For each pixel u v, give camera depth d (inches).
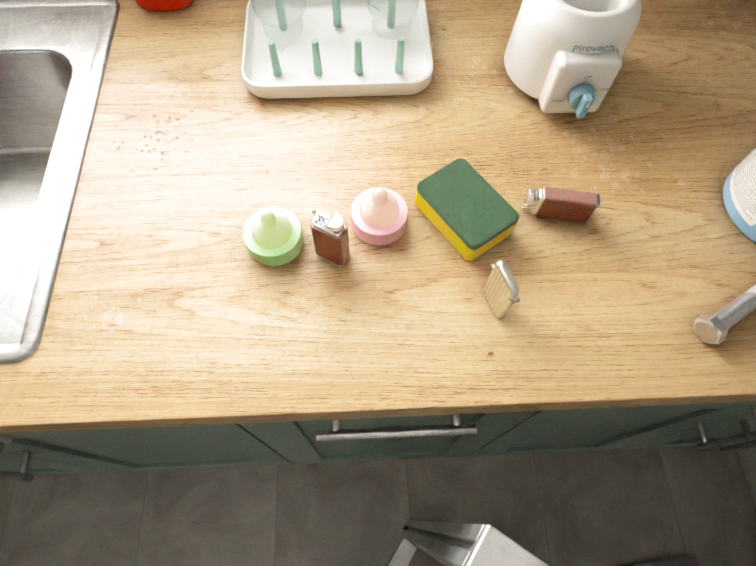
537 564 15.89
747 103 24.32
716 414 30.04
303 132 23.37
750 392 18.53
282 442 32.75
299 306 19.79
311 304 19.82
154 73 24.81
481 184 20.69
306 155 22.82
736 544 48.59
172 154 22.78
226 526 48.88
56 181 22.01
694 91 24.61
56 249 20.58
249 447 34.23
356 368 18.78
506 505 49.85
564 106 22.97
